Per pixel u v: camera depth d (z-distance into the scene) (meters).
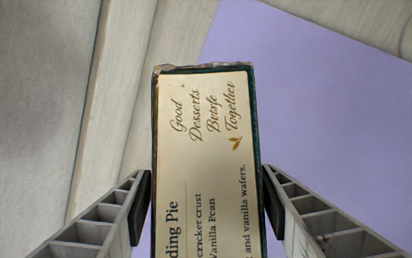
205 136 0.104
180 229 0.095
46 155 0.305
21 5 0.237
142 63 0.326
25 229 0.323
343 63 0.214
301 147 0.237
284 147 0.245
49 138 0.300
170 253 0.093
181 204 0.097
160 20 0.309
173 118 0.106
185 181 0.099
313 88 0.228
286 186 0.099
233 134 0.104
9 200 0.297
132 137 0.351
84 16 0.276
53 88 0.282
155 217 0.096
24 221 0.318
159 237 0.094
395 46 0.198
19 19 0.240
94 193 0.353
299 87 0.233
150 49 0.321
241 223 0.095
